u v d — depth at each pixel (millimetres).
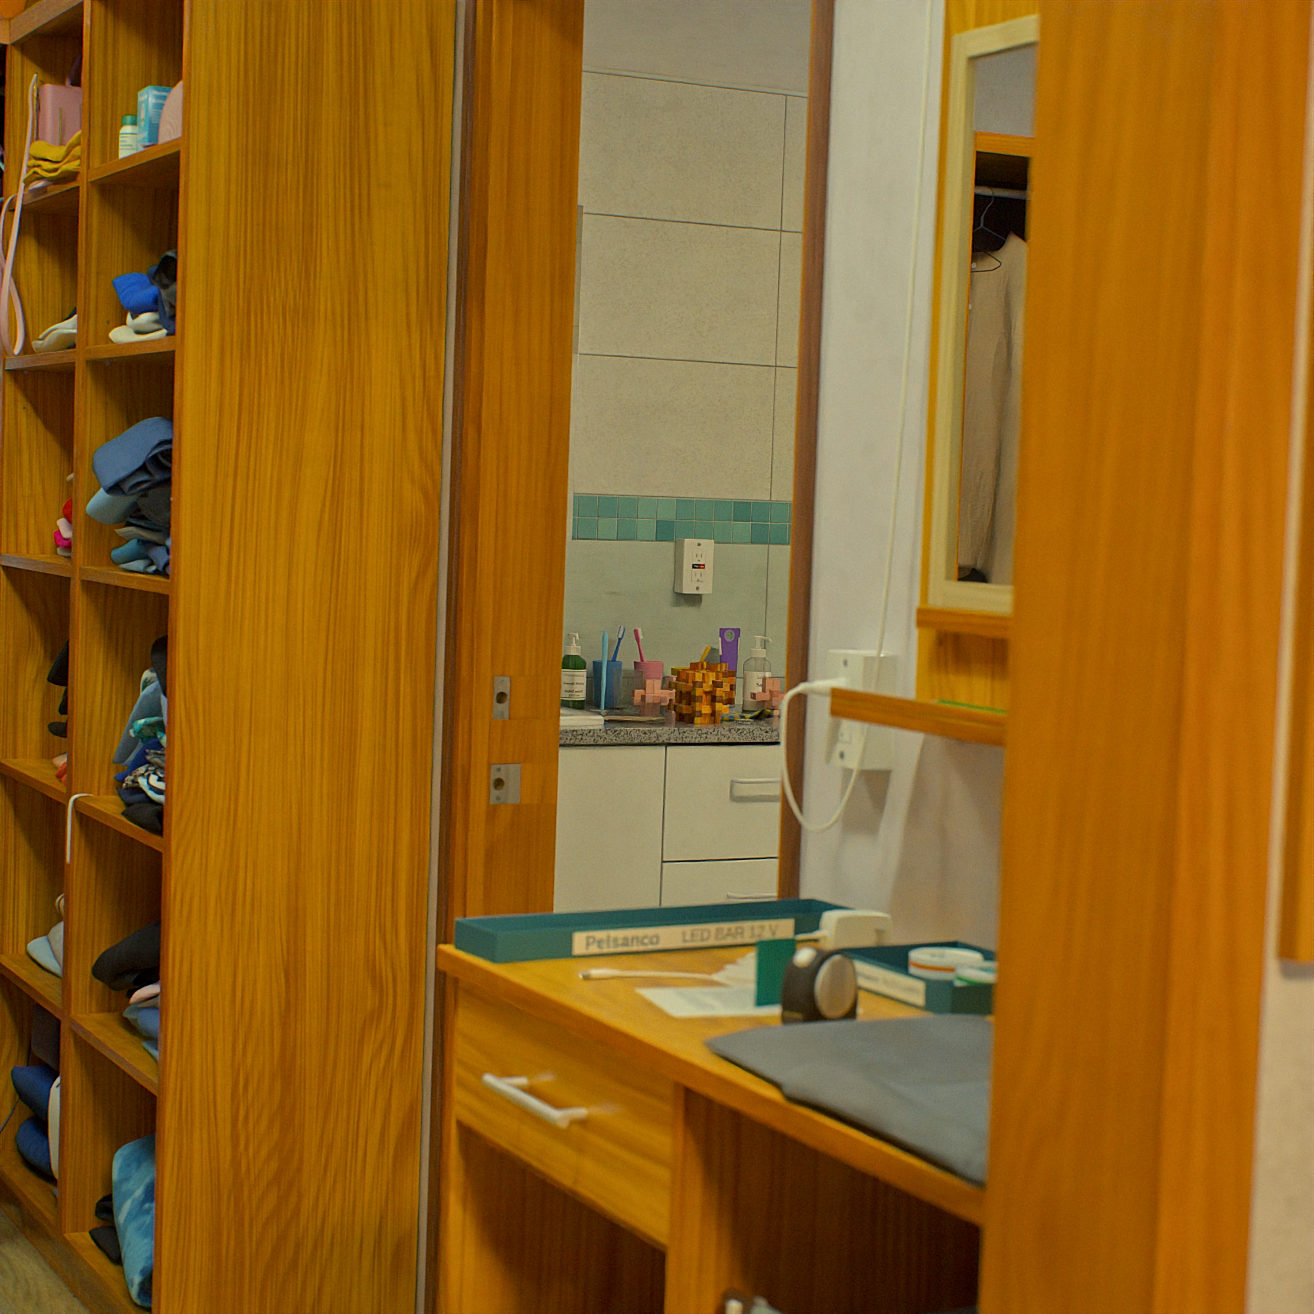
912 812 2671
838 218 2807
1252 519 1470
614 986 2414
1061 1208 1559
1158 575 1479
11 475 4591
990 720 2337
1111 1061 1516
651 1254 2713
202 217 3610
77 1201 4177
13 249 4450
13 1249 4410
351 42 3689
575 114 3747
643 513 5746
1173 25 1468
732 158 5783
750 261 5822
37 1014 4564
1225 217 1446
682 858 5264
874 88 2743
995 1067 1621
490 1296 2632
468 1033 2564
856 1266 2242
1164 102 1475
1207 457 1452
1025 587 1595
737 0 5788
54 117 4417
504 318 3720
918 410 2664
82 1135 4173
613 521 5714
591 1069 2313
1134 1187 1496
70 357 4159
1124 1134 1504
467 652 3731
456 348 3728
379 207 3726
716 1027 2244
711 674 5340
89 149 4065
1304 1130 1536
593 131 5625
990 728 2337
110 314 4099
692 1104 2157
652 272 5714
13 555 4507
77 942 4147
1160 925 1476
